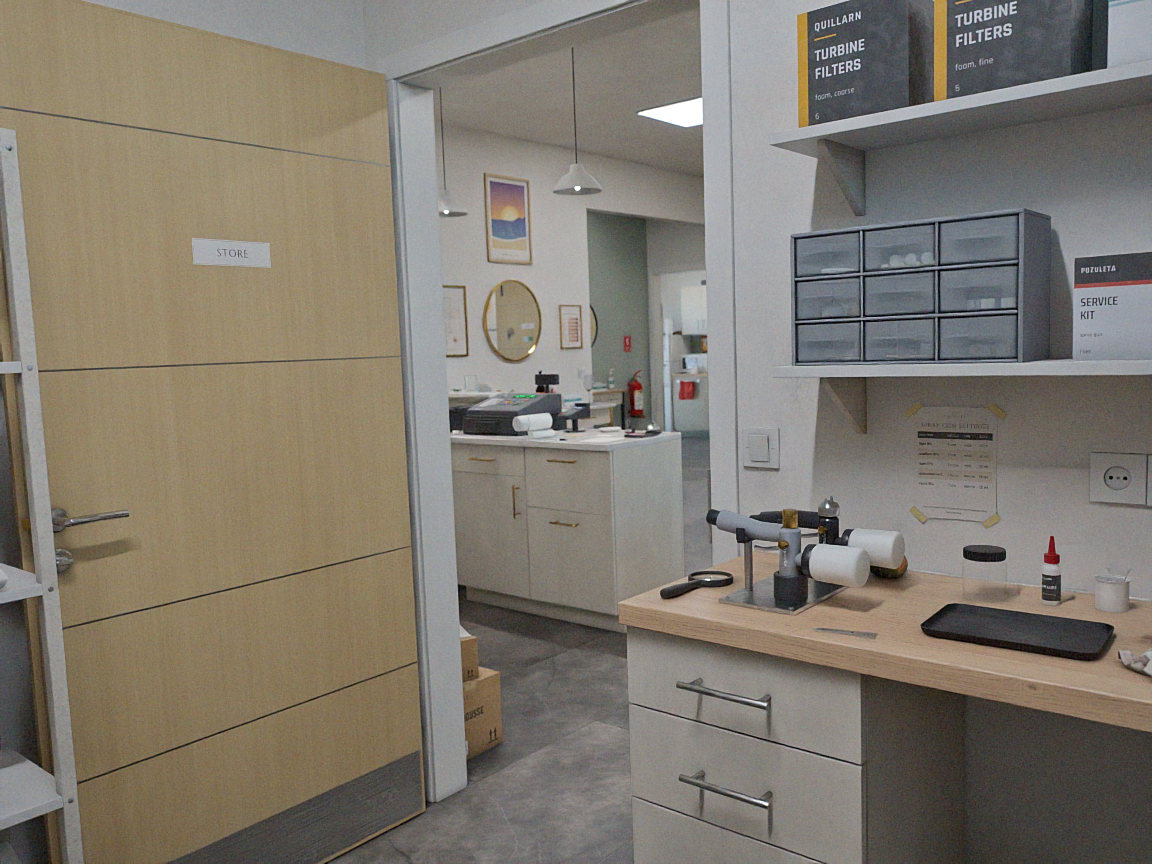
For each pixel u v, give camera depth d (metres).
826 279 1.706
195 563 2.197
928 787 1.632
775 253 1.935
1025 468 1.665
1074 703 1.192
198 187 2.169
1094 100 1.457
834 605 1.590
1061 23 1.403
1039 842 1.713
